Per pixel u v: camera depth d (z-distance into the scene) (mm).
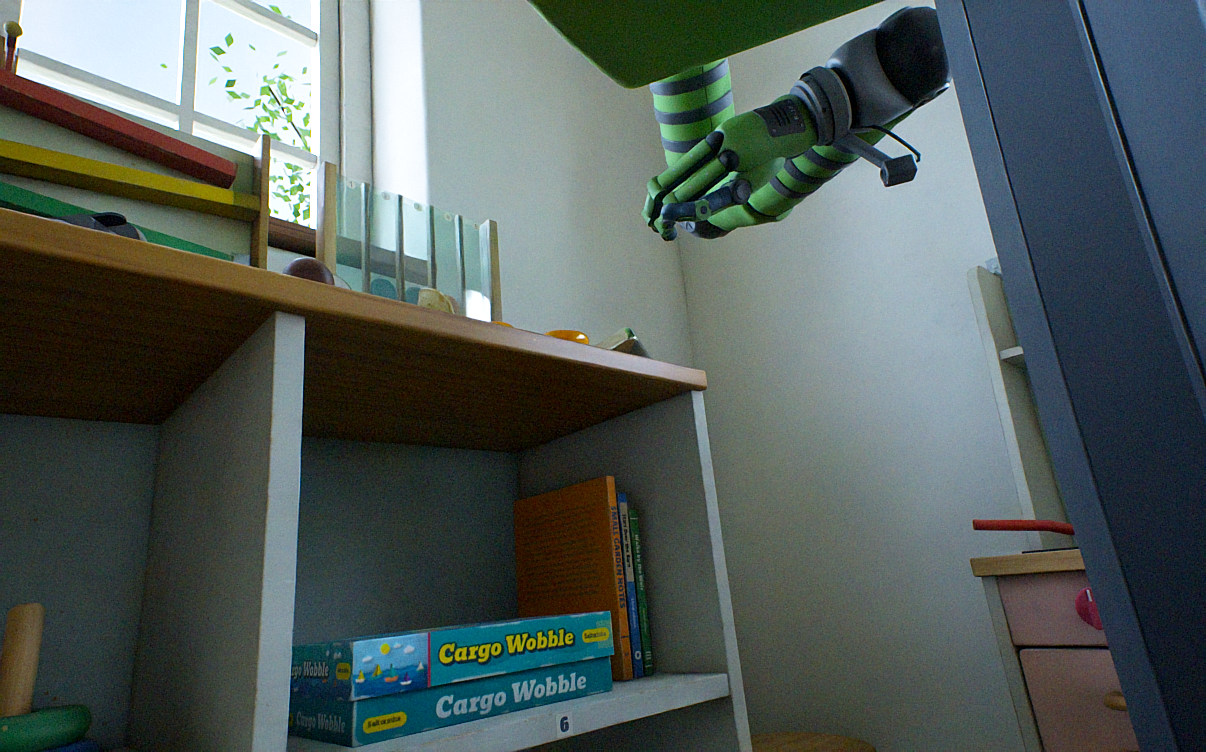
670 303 1550
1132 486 274
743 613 1378
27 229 439
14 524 699
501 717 611
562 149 1439
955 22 406
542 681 662
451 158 1230
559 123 1454
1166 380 231
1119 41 223
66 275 468
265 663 474
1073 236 284
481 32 1367
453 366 698
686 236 1617
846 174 1327
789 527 1324
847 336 1282
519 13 1459
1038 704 728
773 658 1318
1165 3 195
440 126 1233
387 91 1356
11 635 472
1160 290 221
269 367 534
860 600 1206
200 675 560
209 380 662
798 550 1304
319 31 1395
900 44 598
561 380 774
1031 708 736
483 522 1044
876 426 1221
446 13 1317
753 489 1394
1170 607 263
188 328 560
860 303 1272
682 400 864
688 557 827
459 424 915
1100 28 234
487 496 1061
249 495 531
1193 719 264
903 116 650
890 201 1255
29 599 692
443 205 1190
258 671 470
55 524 719
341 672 569
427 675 590
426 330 609
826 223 1345
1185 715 271
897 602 1160
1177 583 253
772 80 1487
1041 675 729
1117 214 243
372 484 945
